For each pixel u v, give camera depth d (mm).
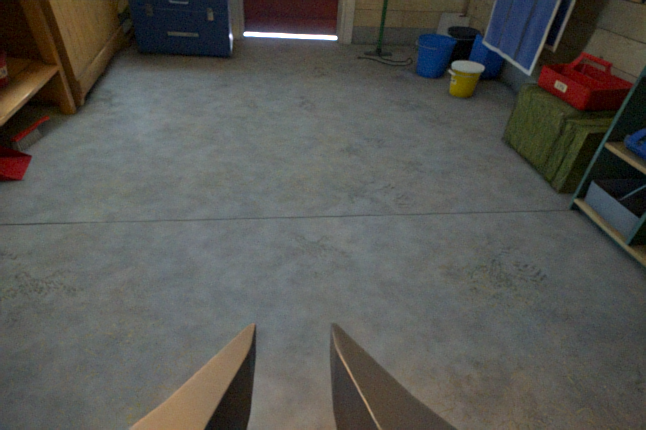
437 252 1923
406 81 3643
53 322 1502
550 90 2539
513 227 2112
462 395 1386
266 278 1721
